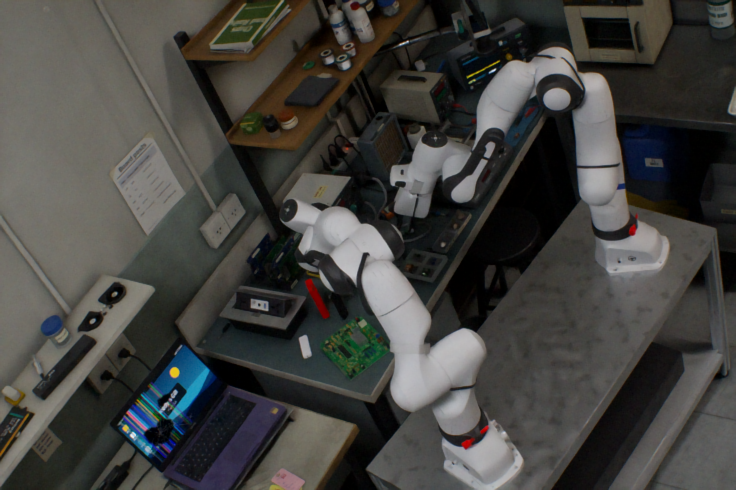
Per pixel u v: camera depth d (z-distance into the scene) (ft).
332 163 11.104
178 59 9.205
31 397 7.798
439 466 8.134
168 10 8.999
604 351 8.438
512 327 9.004
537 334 8.840
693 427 10.140
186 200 9.574
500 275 12.216
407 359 7.255
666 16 10.676
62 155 8.222
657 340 10.542
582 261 9.317
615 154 8.242
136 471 8.898
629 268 9.005
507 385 8.528
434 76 11.063
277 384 10.007
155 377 8.576
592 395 8.140
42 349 8.220
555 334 8.769
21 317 8.080
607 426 9.564
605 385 8.170
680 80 10.164
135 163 8.928
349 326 9.229
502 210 11.353
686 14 10.830
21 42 7.688
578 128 8.133
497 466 7.745
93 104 8.426
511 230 11.067
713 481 9.590
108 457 9.127
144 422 8.451
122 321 8.131
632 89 10.320
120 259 8.952
